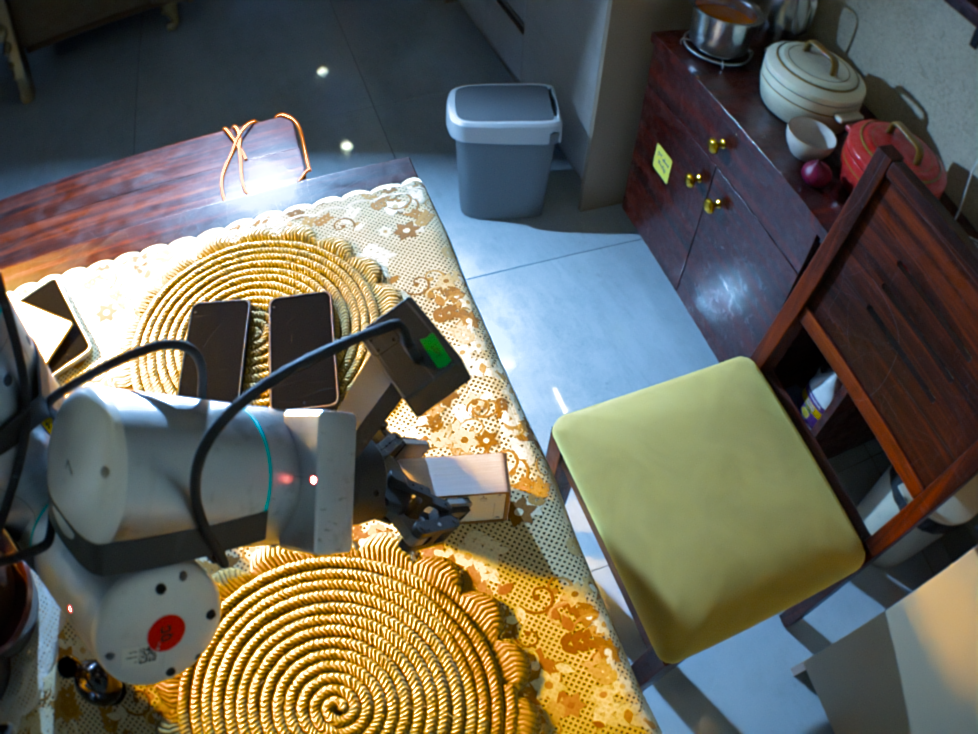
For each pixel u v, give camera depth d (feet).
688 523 3.305
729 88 4.613
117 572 1.269
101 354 2.720
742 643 4.503
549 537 2.347
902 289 2.971
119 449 1.218
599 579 4.783
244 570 2.256
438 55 8.234
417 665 2.079
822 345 3.527
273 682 2.023
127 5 7.974
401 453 2.239
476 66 8.106
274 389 2.583
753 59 4.872
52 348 2.669
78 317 2.827
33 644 2.029
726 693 4.305
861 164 3.797
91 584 1.314
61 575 1.368
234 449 1.447
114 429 1.228
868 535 3.463
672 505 3.358
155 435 1.297
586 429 3.639
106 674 1.862
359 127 7.407
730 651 4.473
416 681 2.049
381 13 8.845
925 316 2.868
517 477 2.470
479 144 5.905
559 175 7.026
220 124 7.470
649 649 3.250
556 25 6.014
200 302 2.800
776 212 4.329
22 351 1.283
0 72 8.489
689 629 3.062
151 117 7.593
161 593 1.347
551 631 2.174
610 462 3.516
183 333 2.757
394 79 7.928
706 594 3.118
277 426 1.596
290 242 3.032
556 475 4.018
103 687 1.832
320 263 2.973
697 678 4.373
